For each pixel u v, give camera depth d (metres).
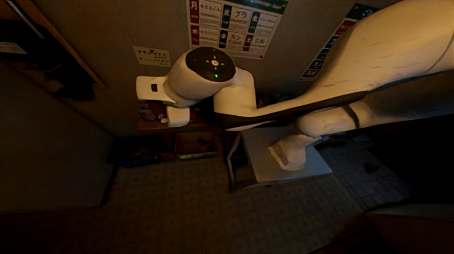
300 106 0.191
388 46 0.131
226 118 0.242
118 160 1.137
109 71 0.673
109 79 0.712
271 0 0.542
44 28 0.470
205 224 1.013
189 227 0.985
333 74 0.162
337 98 0.168
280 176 0.595
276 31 0.658
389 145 2.037
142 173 1.206
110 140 1.152
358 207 1.299
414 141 1.803
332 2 0.593
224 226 1.023
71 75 0.582
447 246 0.828
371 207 1.320
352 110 0.340
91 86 0.708
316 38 0.735
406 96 0.261
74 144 0.812
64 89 0.610
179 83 0.198
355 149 1.903
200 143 1.467
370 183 1.524
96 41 0.551
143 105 0.664
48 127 0.680
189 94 0.219
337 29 0.710
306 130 0.402
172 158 1.274
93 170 0.933
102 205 0.996
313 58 0.857
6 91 0.541
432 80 0.237
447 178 1.572
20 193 0.548
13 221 0.865
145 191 1.107
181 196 1.123
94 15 0.481
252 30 0.631
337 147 1.872
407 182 1.621
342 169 1.605
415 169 1.800
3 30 0.377
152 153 1.297
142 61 0.660
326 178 1.478
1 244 0.790
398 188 1.536
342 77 0.158
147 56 0.643
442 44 0.118
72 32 0.511
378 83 0.157
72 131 0.809
